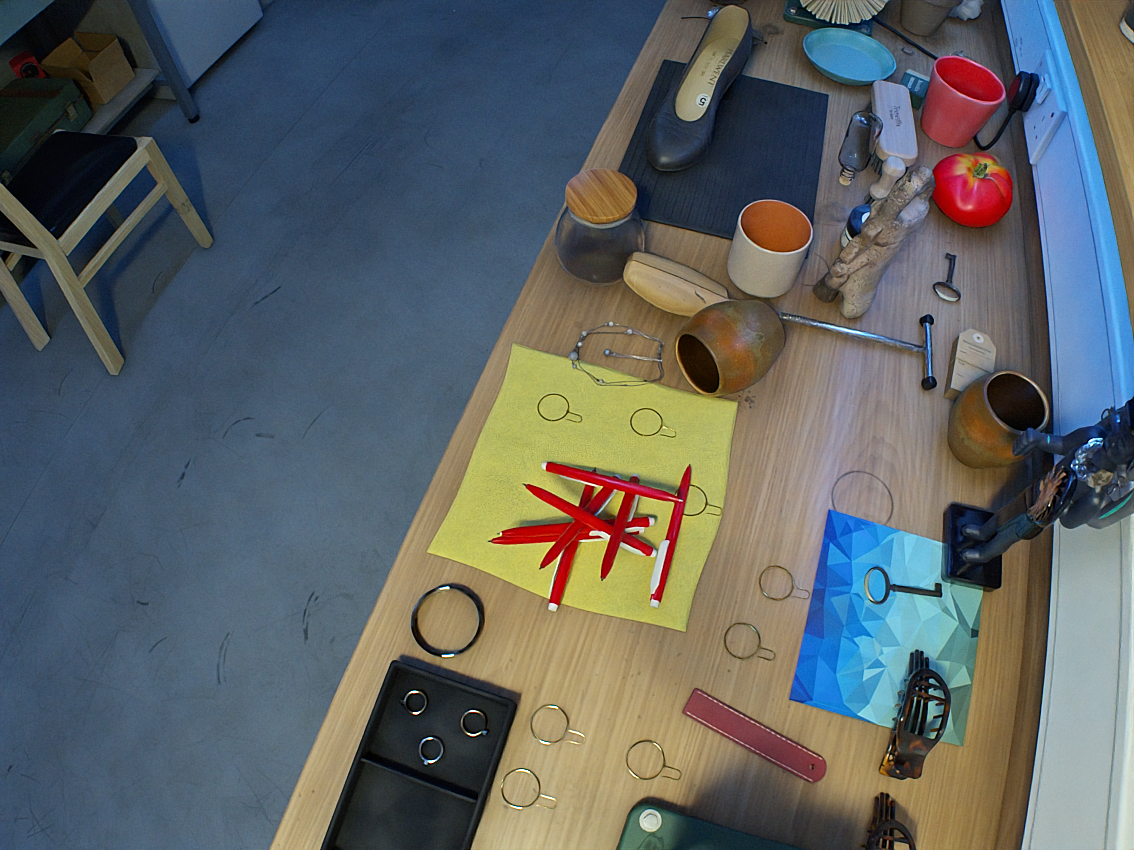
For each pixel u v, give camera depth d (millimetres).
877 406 675
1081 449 427
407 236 2003
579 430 669
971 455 606
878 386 686
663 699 549
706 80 857
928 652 555
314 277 1940
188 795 1285
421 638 578
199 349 1832
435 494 641
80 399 1766
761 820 500
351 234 2016
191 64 2355
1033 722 491
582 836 499
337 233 2021
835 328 706
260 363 1802
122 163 1601
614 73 2372
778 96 911
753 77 933
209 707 1377
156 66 2284
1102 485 410
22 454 1685
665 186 822
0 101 1916
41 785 1276
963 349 684
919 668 542
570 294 749
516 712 547
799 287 749
